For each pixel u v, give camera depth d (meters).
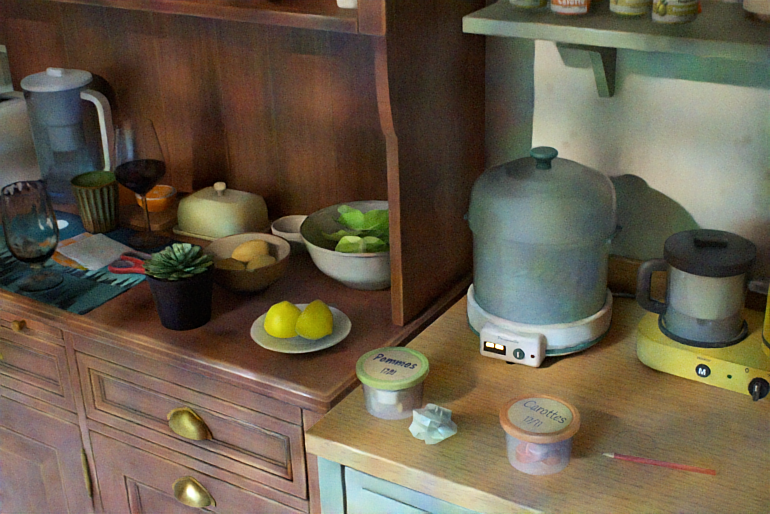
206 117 2.010
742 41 1.252
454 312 1.638
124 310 1.682
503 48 1.670
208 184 2.075
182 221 1.942
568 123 1.659
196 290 1.584
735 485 1.226
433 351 1.531
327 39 1.794
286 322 1.558
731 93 1.506
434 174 1.592
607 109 1.615
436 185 1.604
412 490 1.320
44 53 2.186
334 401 1.442
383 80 1.429
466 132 1.656
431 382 1.454
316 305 1.542
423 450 1.310
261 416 1.534
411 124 1.502
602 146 1.642
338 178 1.895
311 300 1.692
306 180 1.937
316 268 1.800
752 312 1.505
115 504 1.825
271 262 1.707
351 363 1.508
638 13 1.374
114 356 1.668
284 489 1.568
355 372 1.488
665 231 1.640
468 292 1.571
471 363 1.497
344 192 1.899
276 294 1.715
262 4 1.524
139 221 1.989
